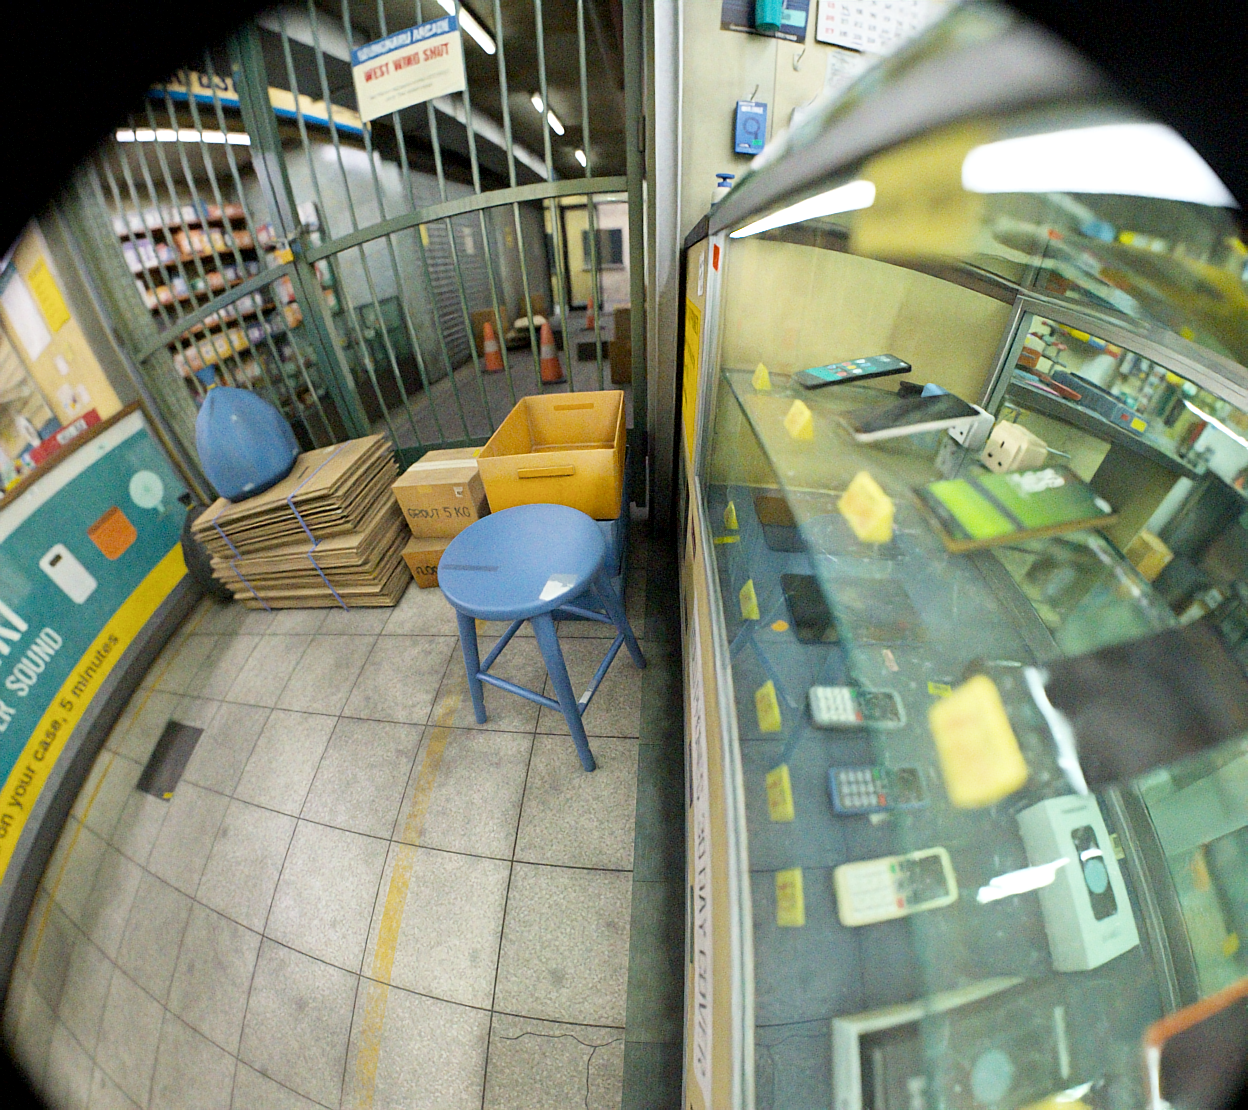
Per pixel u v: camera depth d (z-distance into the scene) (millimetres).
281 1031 457
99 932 446
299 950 571
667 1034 534
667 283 775
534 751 887
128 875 572
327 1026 486
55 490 565
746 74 372
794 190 129
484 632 1115
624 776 849
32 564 522
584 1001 571
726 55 340
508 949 626
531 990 580
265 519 921
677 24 271
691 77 391
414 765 859
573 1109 446
